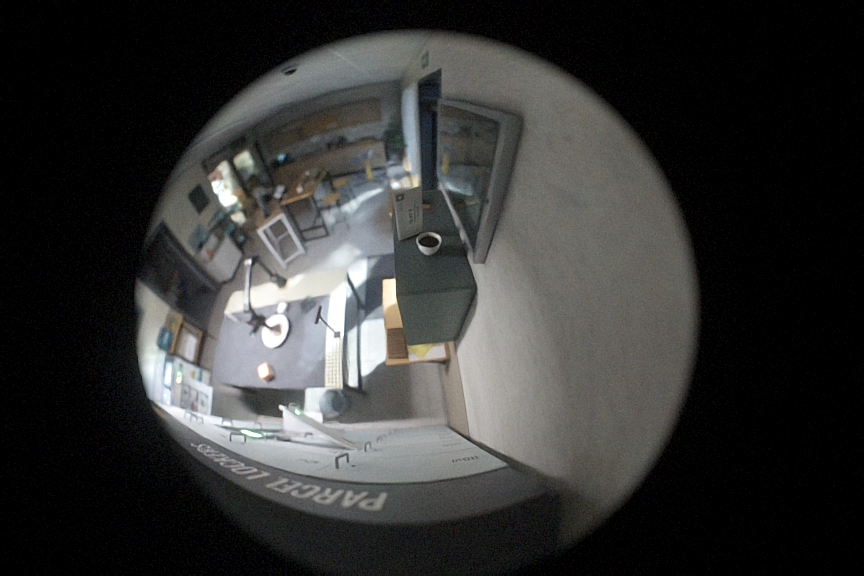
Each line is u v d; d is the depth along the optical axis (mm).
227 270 2697
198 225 1945
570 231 207
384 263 2814
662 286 80
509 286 429
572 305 229
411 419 1846
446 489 250
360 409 1898
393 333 1435
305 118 2860
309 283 1759
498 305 505
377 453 590
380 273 2728
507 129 228
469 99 341
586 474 148
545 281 290
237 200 4080
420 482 299
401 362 1361
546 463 257
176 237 1431
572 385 227
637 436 88
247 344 1460
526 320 368
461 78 313
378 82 2377
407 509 187
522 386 391
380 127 3779
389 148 4422
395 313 1544
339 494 227
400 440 901
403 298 666
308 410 1870
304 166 3928
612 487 88
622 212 112
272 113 2019
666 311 77
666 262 71
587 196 156
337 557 103
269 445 495
